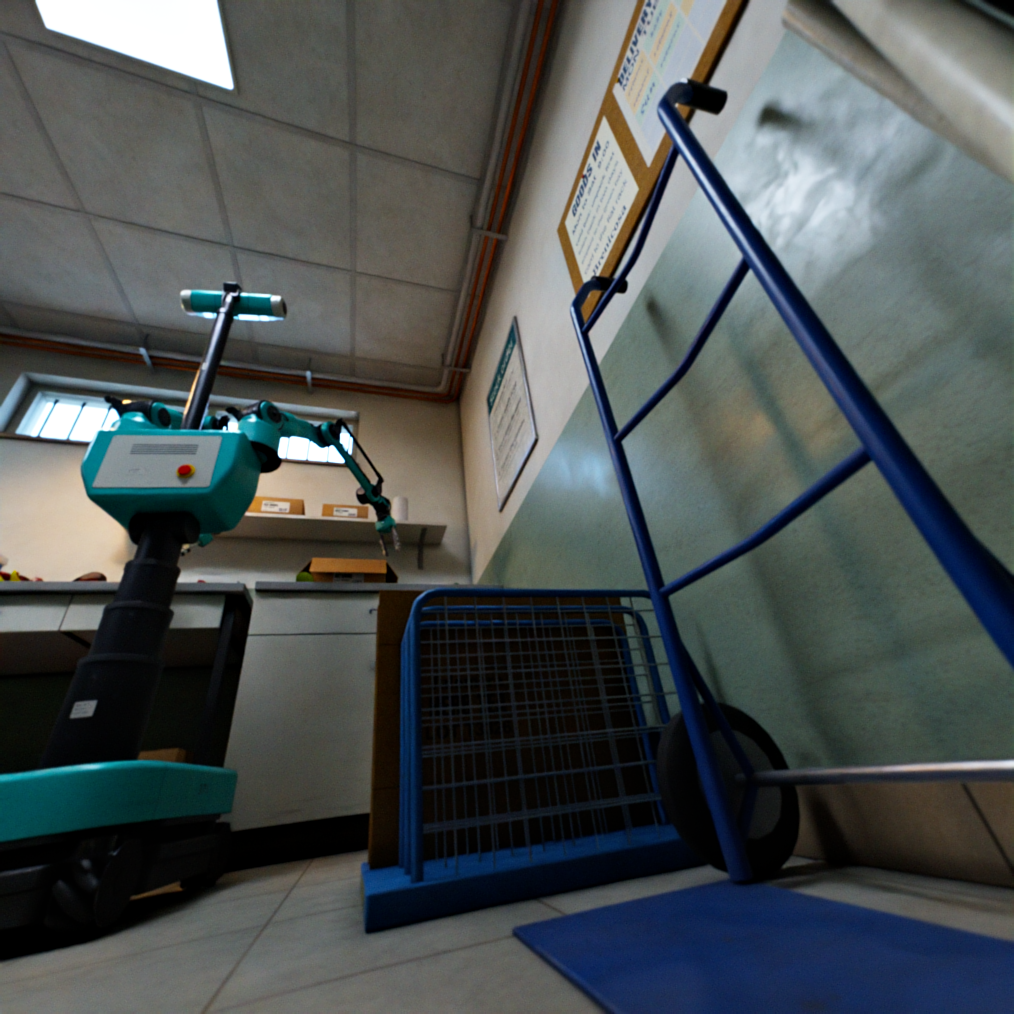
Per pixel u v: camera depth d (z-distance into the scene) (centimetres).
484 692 87.6
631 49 123.6
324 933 55.6
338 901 72.9
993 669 47.7
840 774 46.8
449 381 334.9
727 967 31.7
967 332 51.2
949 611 51.1
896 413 57.2
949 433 52.0
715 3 93.0
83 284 251.2
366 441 306.3
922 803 52.0
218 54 182.1
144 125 198.8
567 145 166.4
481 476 266.4
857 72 36.0
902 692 55.0
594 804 74.9
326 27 179.5
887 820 55.1
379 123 204.3
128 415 147.4
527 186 210.5
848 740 60.6
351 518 247.7
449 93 198.2
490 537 240.2
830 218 67.2
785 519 49.3
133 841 81.8
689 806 56.6
